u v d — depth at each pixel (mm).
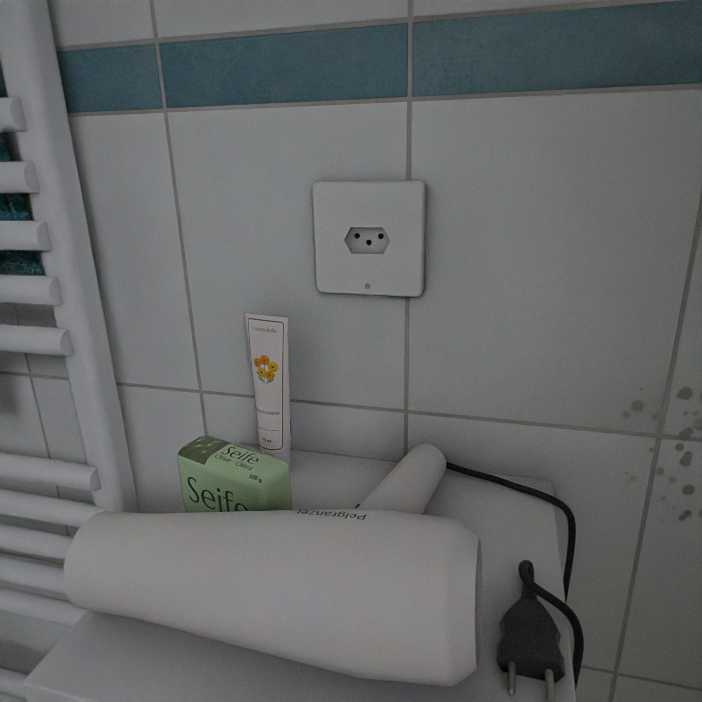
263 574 288
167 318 525
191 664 316
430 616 259
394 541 282
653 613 495
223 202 471
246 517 321
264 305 494
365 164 430
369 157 428
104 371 469
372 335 476
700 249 390
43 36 386
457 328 455
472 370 463
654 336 417
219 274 495
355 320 476
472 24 380
